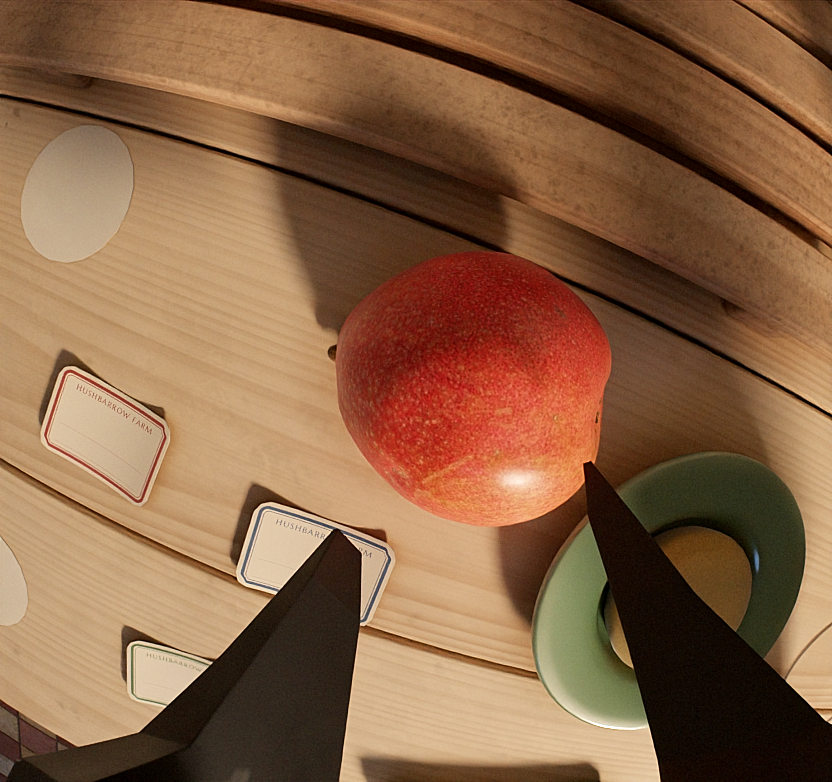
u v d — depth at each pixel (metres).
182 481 0.173
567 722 0.186
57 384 0.165
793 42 0.135
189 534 0.175
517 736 0.186
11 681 0.181
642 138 0.166
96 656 0.179
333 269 0.168
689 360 0.173
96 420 0.170
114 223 0.164
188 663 0.179
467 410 0.101
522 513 0.112
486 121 0.138
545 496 0.109
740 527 0.164
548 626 0.161
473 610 0.180
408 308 0.111
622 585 0.057
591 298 0.171
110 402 0.170
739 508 0.161
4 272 0.164
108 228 0.164
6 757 1.081
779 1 0.134
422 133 0.137
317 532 0.175
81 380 0.167
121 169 0.162
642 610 0.052
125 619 0.178
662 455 0.176
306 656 0.087
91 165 0.162
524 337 0.100
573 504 0.177
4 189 0.161
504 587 0.179
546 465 0.104
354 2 0.133
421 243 0.168
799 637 0.187
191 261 0.166
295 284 0.168
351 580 0.105
